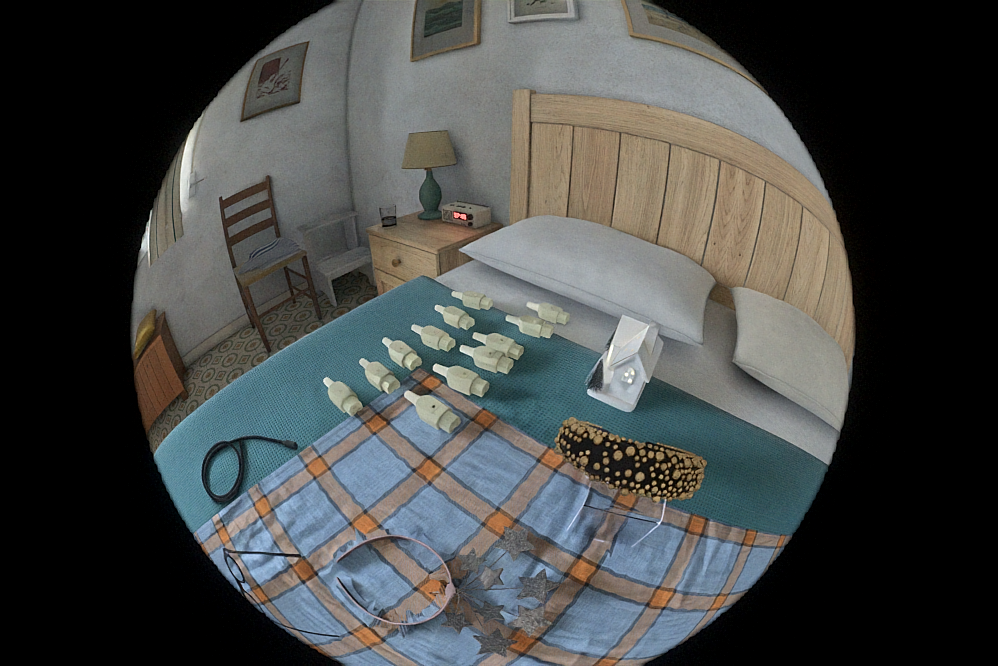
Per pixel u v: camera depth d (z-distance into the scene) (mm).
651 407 482
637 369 442
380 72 1324
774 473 320
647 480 255
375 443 425
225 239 1302
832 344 397
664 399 495
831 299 493
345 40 1233
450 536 319
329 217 1861
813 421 379
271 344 1548
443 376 547
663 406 482
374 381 504
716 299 874
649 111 719
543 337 639
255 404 456
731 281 813
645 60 637
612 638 185
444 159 1194
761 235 669
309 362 558
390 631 199
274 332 1644
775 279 686
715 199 768
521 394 515
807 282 581
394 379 502
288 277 1803
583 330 671
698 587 212
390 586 255
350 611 211
